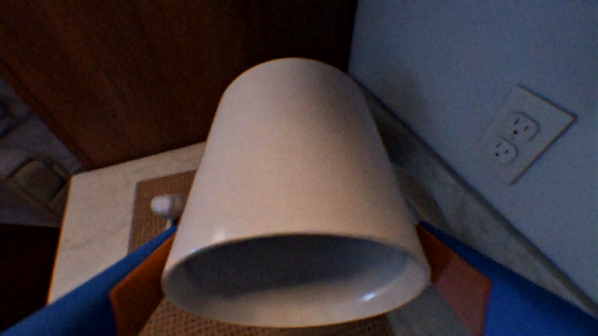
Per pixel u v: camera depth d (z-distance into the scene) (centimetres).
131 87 47.6
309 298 12.0
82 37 39.9
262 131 8.2
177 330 36.2
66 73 42.2
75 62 41.7
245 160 7.5
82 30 39.3
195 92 53.0
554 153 29.7
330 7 52.0
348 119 9.2
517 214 35.7
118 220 47.7
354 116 9.6
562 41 26.2
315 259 13.3
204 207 7.0
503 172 35.2
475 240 41.5
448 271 7.9
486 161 37.0
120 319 6.2
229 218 6.2
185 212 7.9
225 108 10.7
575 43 25.4
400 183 14.7
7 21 35.5
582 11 24.3
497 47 31.9
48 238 142.1
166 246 8.5
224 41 48.5
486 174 38.2
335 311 11.5
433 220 13.2
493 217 37.5
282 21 50.2
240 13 46.3
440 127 43.5
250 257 12.6
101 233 45.9
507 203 36.6
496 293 6.2
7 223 146.2
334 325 36.8
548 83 28.3
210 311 10.1
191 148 60.2
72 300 5.6
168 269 6.8
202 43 47.2
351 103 10.3
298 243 14.0
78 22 38.5
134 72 46.1
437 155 45.9
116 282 6.4
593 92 25.2
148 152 58.3
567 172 29.0
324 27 54.4
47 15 36.7
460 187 41.2
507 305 5.9
